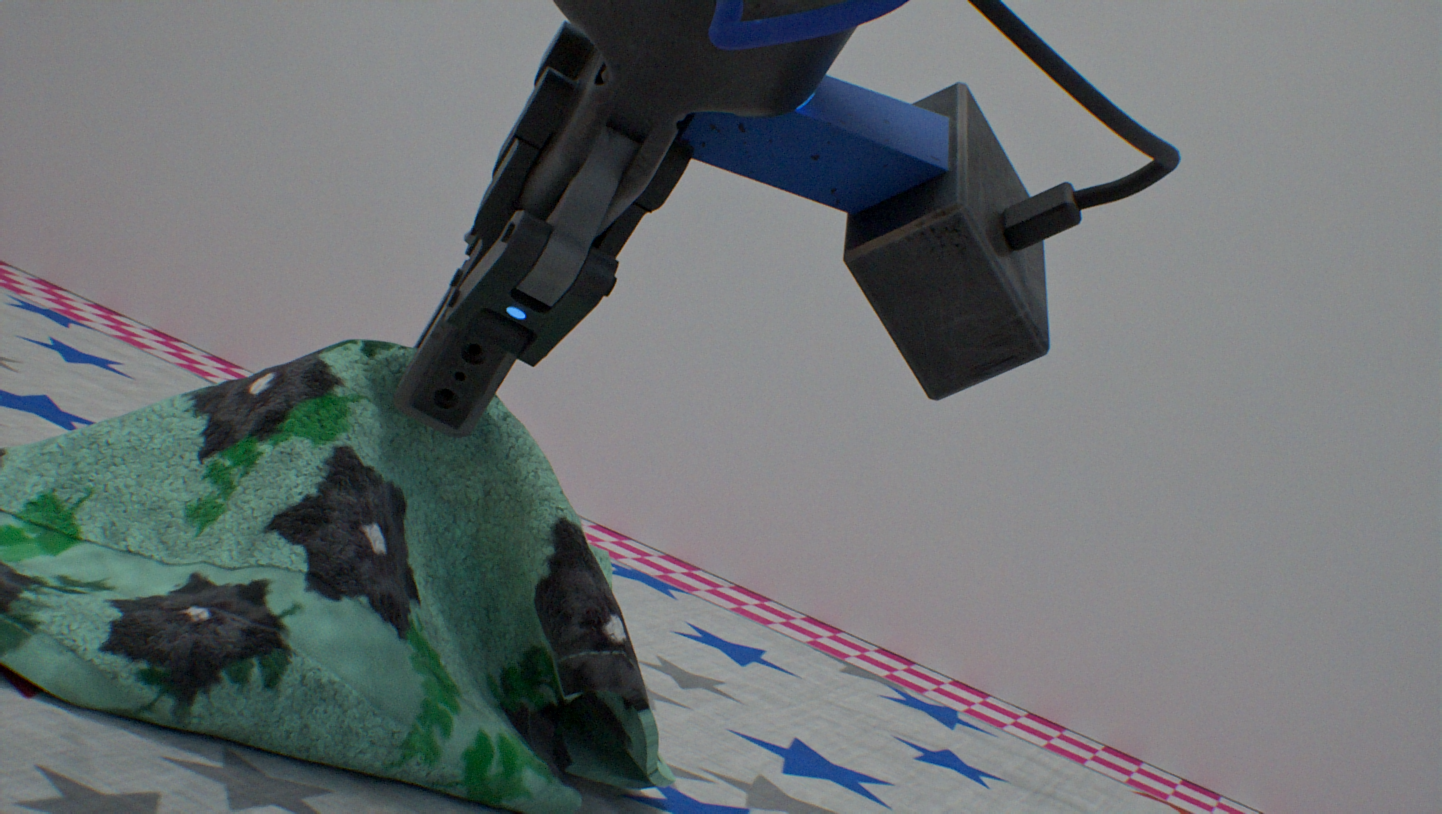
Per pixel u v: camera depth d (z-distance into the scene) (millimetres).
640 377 1134
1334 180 1043
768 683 895
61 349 1028
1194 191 1061
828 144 538
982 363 543
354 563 565
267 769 544
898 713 938
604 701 613
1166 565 1059
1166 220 1064
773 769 751
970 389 1088
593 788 641
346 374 591
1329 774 1034
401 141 1175
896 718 926
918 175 539
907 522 1094
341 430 584
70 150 1231
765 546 1113
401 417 599
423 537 603
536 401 1149
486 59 1164
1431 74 1033
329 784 551
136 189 1218
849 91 552
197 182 1208
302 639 546
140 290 1215
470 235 585
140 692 531
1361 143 1040
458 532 609
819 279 1110
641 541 1131
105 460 597
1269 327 1049
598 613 584
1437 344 1028
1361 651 1032
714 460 1122
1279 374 1047
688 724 768
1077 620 1069
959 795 823
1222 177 1058
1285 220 1049
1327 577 1038
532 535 592
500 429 600
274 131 1196
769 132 538
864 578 1099
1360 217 1039
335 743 550
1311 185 1046
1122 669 1063
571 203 510
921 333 540
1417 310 1031
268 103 1198
